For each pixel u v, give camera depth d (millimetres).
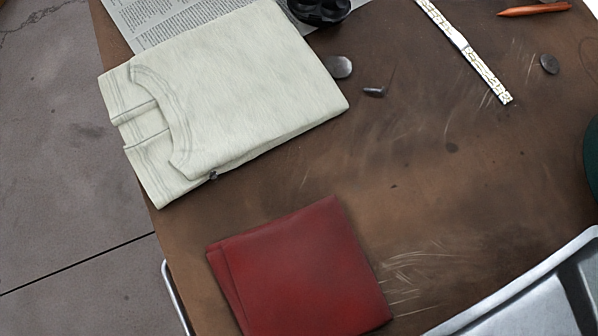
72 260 1164
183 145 424
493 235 417
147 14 484
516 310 389
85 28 1430
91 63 1381
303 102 442
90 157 1270
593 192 435
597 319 383
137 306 1136
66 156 1267
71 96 1337
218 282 392
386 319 379
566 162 449
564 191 437
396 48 484
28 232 1180
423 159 441
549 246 416
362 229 414
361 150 440
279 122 430
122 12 485
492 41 498
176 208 412
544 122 464
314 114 437
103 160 1269
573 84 487
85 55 1391
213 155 411
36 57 1385
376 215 419
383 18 498
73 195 1228
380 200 425
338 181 429
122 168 1264
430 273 402
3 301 1100
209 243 403
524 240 417
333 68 465
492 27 505
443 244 413
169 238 402
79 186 1238
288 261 391
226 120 433
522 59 492
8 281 1124
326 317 371
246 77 449
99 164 1265
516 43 500
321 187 426
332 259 381
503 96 468
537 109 470
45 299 1119
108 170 1260
